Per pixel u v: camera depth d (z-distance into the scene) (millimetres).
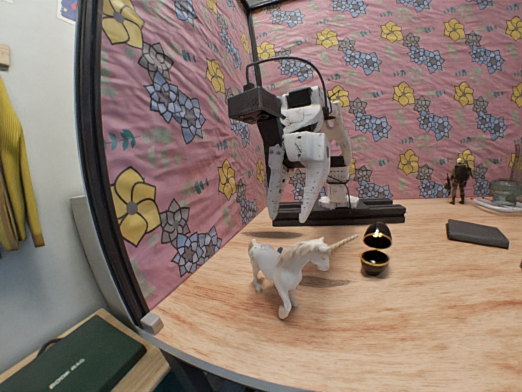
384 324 144
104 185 150
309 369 120
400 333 128
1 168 267
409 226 353
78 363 280
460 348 88
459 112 415
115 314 574
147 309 184
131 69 181
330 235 389
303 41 564
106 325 421
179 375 205
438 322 121
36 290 367
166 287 240
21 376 207
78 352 310
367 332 142
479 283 140
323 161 182
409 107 490
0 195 250
